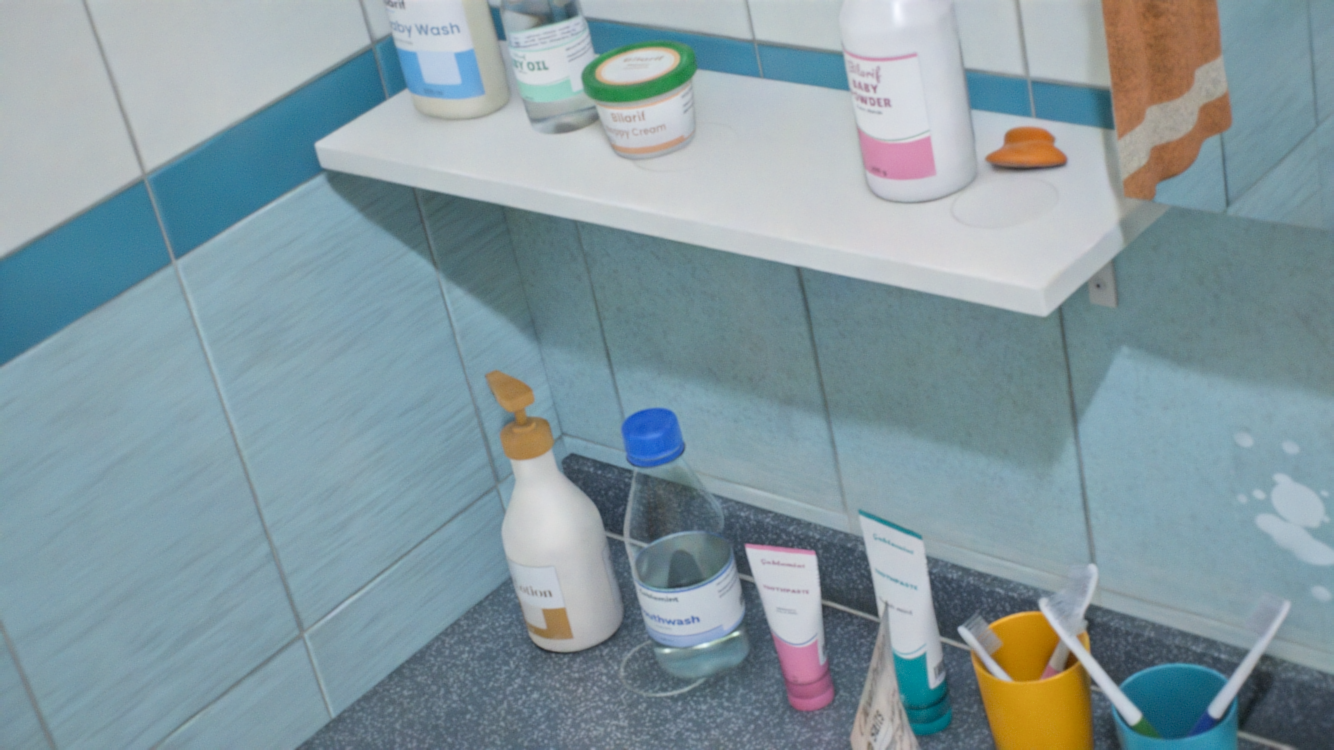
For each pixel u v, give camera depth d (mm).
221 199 1566
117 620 1570
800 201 1359
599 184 1432
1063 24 1345
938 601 1650
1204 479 1452
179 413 1575
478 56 1532
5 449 1479
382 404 1711
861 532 1688
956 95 1304
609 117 1439
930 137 1304
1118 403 1466
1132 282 1409
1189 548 1489
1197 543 1483
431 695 1730
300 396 1651
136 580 1575
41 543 1513
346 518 1706
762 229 1338
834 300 1584
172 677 1614
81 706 1562
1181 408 1434
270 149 1589
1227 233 1345
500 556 1836
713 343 1687
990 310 1496
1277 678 1477
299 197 1616
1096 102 1358
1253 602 1478
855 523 1688
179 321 1561
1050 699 1459
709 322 1679
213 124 1549
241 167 1574
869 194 1349
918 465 1613
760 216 1353
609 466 1836
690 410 1743
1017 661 1525
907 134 1303
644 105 1424
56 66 1452
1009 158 1319
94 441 1528
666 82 1417
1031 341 1487
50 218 1470
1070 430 1504
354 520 1713
